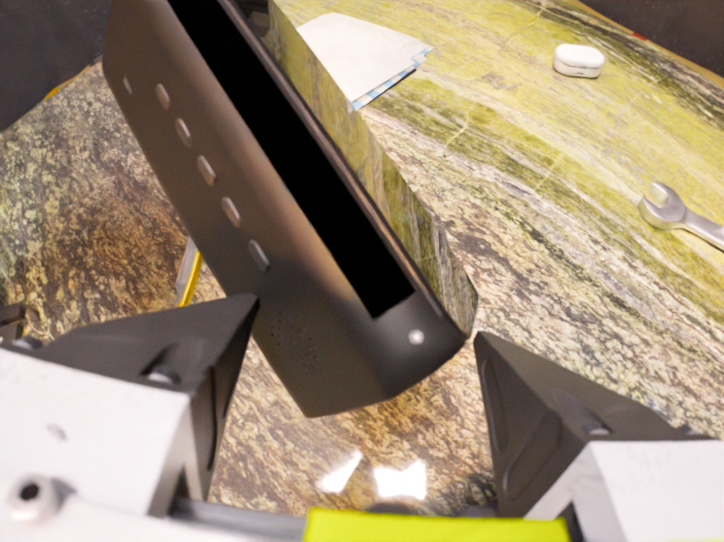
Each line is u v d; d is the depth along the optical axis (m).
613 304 0.328
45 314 0.376
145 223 0.415
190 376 0.070
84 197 0.445
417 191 0.399
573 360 0.311
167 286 0.376
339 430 0.305
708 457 0.066
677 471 0.063
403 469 0.288
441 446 0.292
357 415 0.309
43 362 0.058
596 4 0.529
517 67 0.477
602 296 0.332
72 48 0.556
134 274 0.387
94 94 0.548
